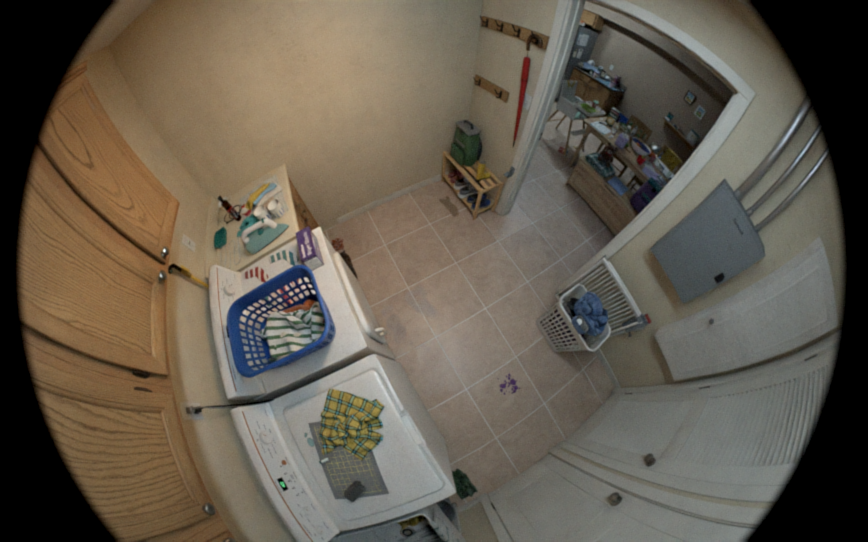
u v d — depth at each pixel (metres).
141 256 0.323
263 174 1.371
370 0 0.733
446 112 1.771
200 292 0.857
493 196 2.265
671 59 1.364
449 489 0.670
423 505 0.636
